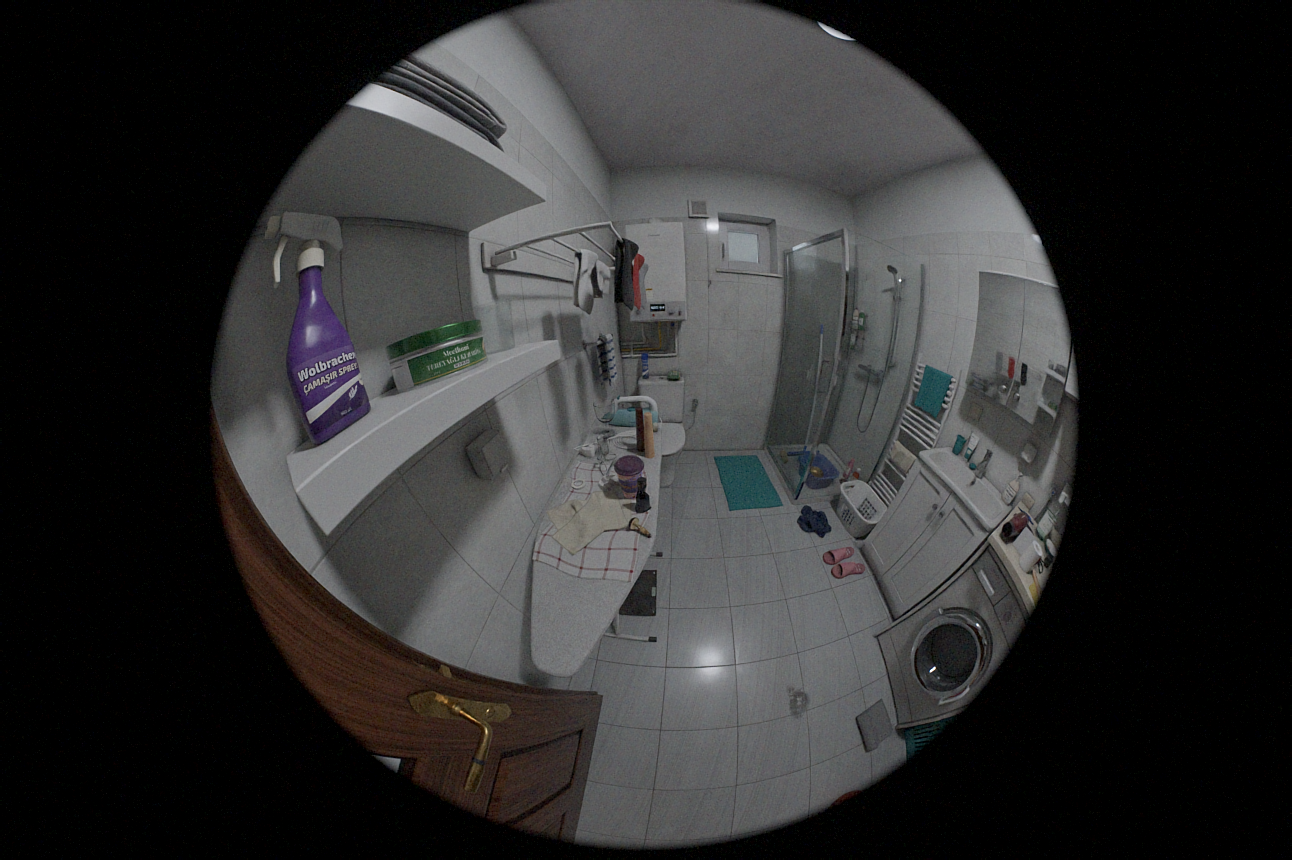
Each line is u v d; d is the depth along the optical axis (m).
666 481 1.855
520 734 0.129
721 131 0.706
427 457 0.302
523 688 0.233
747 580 1.091
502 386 0.269
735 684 0.573
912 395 0.931
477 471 0.420
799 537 1.282
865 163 0.497
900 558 0.655
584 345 1.080
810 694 0.404
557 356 0.422
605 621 0.352
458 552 0.337
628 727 0.425
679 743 0.339
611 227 0.381
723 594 1.038
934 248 0.470
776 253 1.453
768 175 1.101
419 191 0.125
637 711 0.501
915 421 0.950
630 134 0.790
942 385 0.653
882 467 1.207
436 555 0.281
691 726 0.413
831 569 0.992
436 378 0.203
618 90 0.397
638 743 0.348
